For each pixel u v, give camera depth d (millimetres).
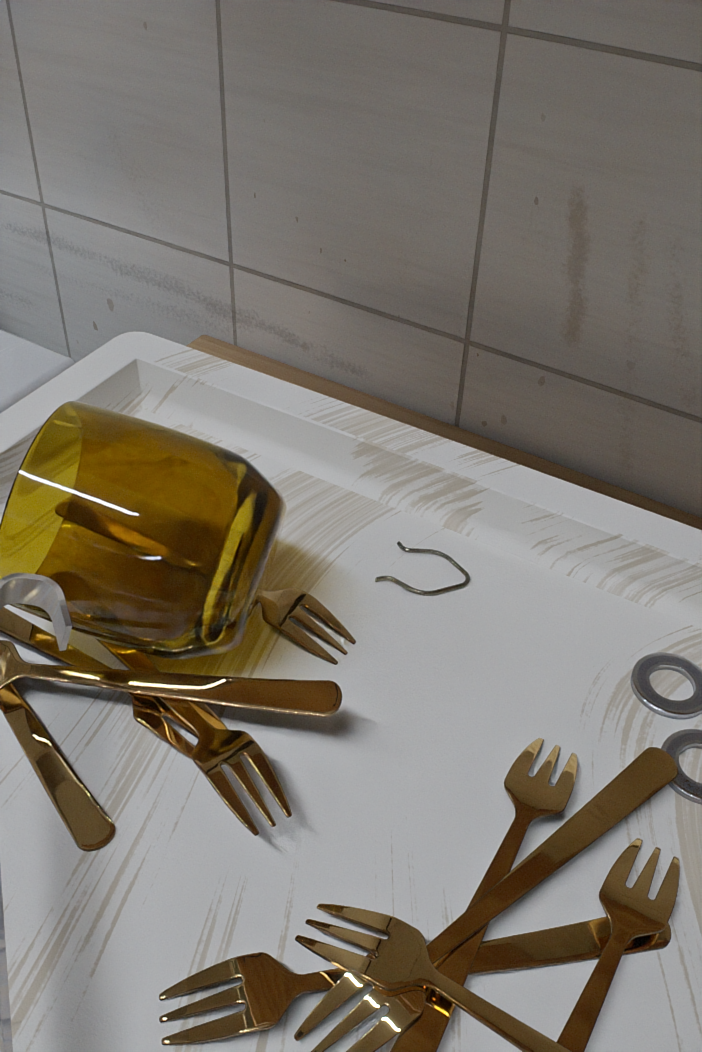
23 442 427
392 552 410
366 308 514
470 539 418
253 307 558
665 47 363
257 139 490
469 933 274
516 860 304
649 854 307
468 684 358
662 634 379
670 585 387
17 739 329
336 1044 261
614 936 276
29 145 581
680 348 431
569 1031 258
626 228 413
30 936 281
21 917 285
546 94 398
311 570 401
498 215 442
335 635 374
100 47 509
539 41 387
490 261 458
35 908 287
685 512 473
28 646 365
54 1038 259
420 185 455
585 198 415
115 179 559
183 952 279
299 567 402
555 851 296
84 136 552
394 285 496
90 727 338
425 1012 261
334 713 318
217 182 519
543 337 466
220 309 573
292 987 263
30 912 286
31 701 346
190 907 289
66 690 350
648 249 413
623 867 295
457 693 354
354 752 334
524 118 409
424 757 333
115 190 564
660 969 278
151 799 317
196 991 271
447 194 450
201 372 467
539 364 476
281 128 478
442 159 441
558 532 401
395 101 437
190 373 466
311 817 314
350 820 314
